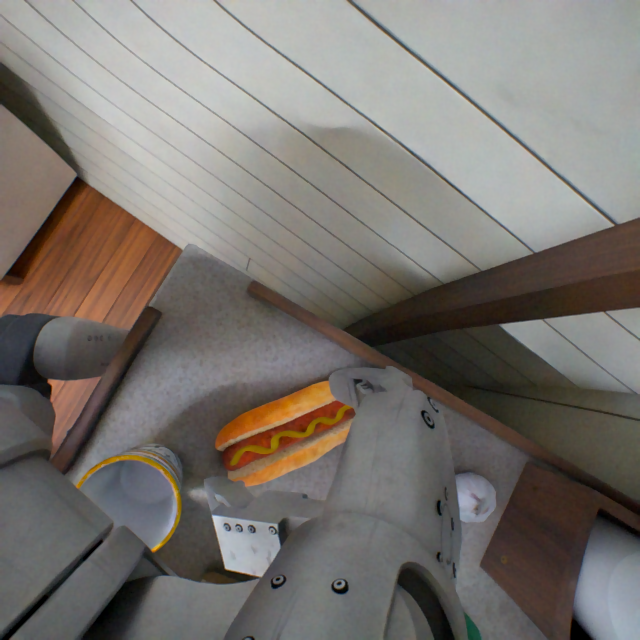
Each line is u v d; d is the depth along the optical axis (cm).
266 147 54.5
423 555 10.7
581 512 35.8
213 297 39.2
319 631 7.9
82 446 35.6
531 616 35.8
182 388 38.1
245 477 34.3
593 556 35.2
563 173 30.4
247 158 60.7
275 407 36.3
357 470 14.0
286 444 35.4
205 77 47.7
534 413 69.2
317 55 34.5
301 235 73.5
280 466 34.8
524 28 23.5
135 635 9.2
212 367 38.8
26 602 8.0
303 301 106.7
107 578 8.7
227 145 60.6
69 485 10.3
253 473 34.4
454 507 16.5
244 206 76.8
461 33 25.7
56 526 8.9
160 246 124.4
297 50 35.3
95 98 72.0
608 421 55.2
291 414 35.6
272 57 38.0
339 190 53.2
